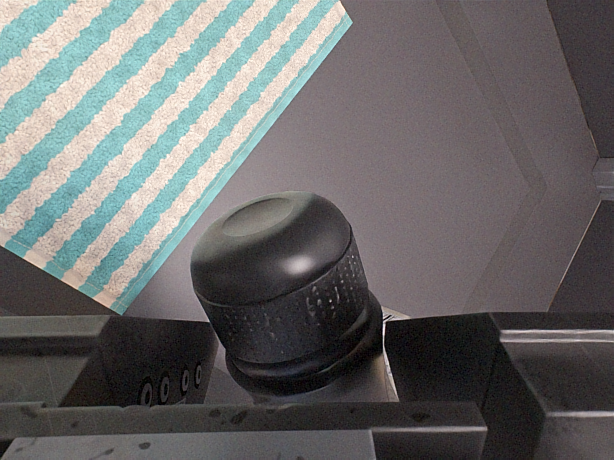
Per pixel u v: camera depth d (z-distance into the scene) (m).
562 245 0.770
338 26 0.416
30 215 0.290
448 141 0.545
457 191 0.570
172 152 0.339
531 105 0.647
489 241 0.631
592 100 0.719
